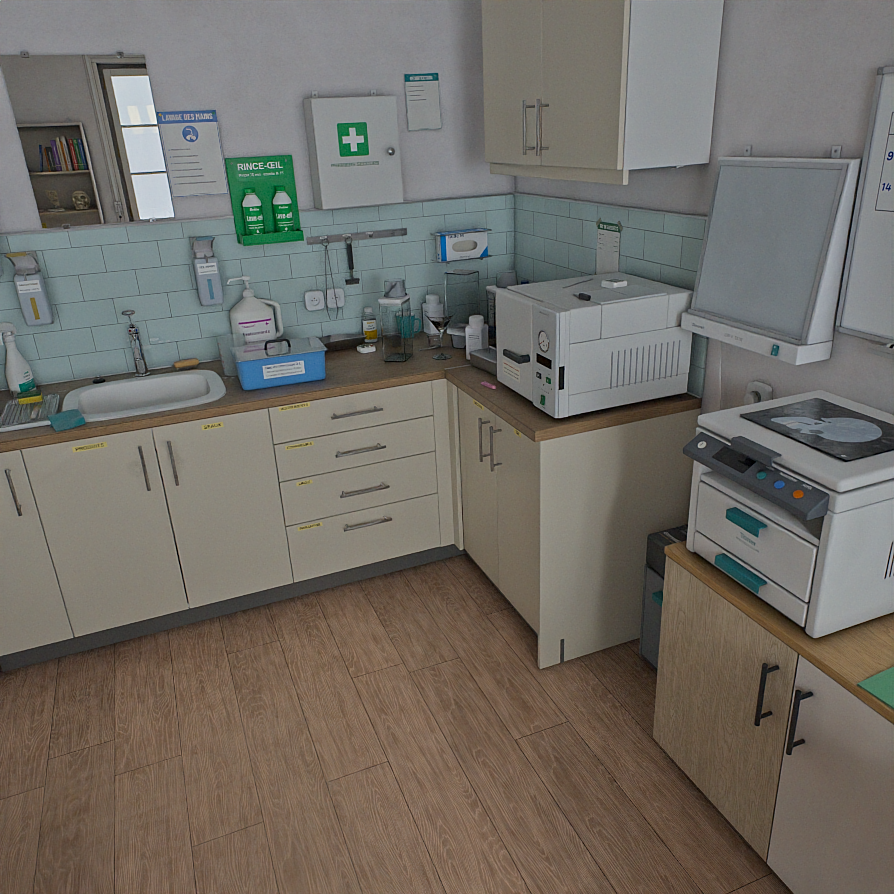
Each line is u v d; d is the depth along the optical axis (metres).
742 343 2.130
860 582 1.607
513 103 2.662
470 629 2.889
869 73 1.769
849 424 1.721
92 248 2.883
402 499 3.109
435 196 3.320
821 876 1.698
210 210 3.000
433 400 3.008
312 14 2.901
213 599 2.944
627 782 2.199
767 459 1.607
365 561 3.145
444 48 3.123
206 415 2.646
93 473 2.611
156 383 2.971
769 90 2.037
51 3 2.599
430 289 3.448
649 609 2.572
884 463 1.538
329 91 3.015
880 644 1.606
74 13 2.631
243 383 2.784
